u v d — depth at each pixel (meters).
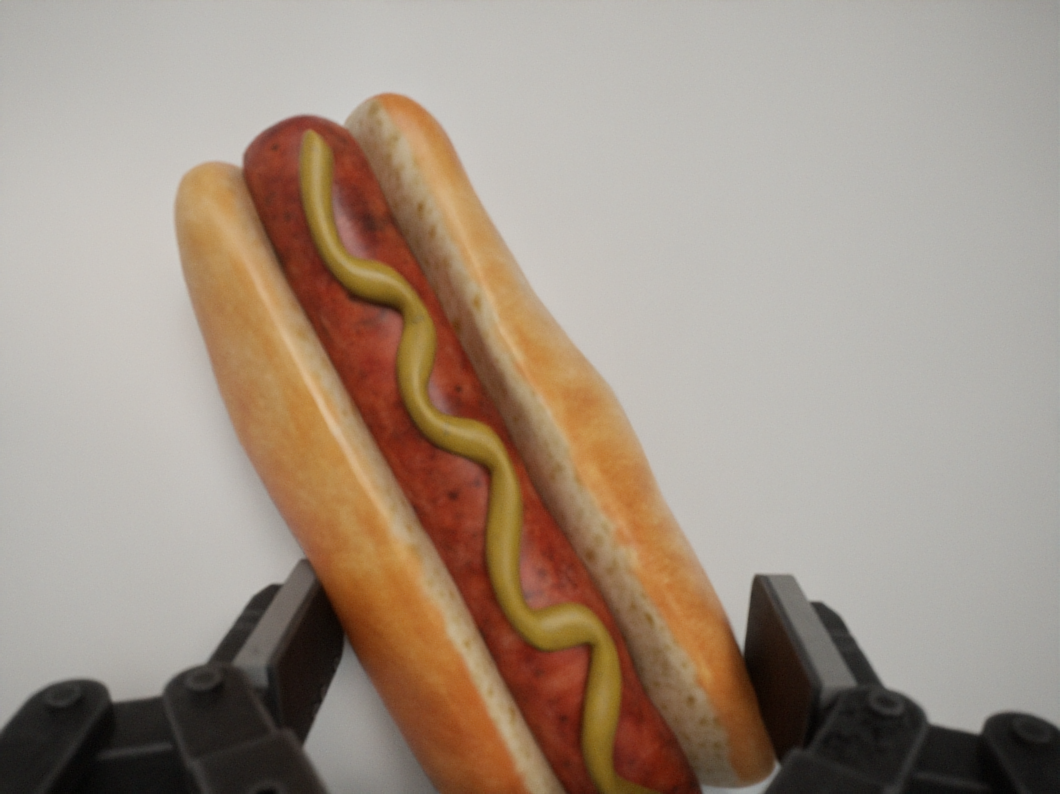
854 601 0.198
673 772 0.130
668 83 0.203
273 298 0.126
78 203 0.158
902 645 0.200
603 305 0.189
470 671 0.125
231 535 0.159
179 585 0.154
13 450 0.149
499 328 0.132
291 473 0.129
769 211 0.206
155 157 0.164
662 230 0.196
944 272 0.221
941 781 0.096
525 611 0.124
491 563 0.125
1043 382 0.227
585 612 0.126
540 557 0.130
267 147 0.129
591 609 0.132
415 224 0.137
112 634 0.150
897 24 0.230
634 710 0.130
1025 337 0.227
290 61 0.175
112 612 0.150
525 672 0.128
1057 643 0.216
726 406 0.195
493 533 0.125
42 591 0.147
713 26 0.210
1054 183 0.241
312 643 0.133
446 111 0.184
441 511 0.130
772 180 0.208
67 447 0.152
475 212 0.135
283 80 0.174
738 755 0.135
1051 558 0.219
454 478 0.129
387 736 0.162
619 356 0.188
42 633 0.146
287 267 0.132
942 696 0.202
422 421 0.125
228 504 0.159
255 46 0.173
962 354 0.219
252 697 0.105
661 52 0.204
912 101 0.227
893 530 0.204
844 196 0.214
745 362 0.198
